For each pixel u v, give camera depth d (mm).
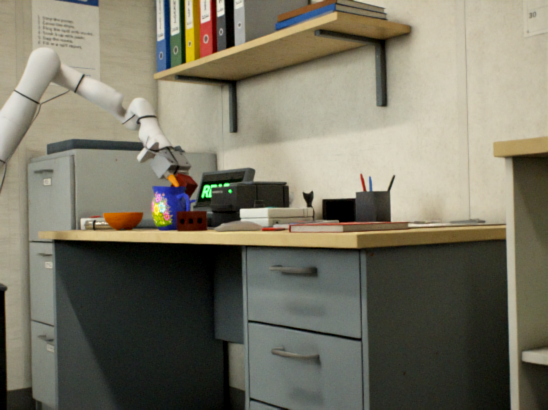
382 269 1422
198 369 2963
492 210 2032
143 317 2828
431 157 2199
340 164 2512
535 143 1327
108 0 3370
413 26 2247
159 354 2864
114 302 2760
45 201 2949
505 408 1631
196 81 2891
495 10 2015
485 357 1595
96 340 2716
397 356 1441
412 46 2251
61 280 2644
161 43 2876
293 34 2238
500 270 1630
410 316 1464
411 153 2261
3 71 3091
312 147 2626
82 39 3292
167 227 2108
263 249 1652
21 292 3117
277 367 1618
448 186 2150
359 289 1413
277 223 2058
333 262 1469
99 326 2724
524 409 1395
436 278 1510
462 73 2103
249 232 1670
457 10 2113
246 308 1707
